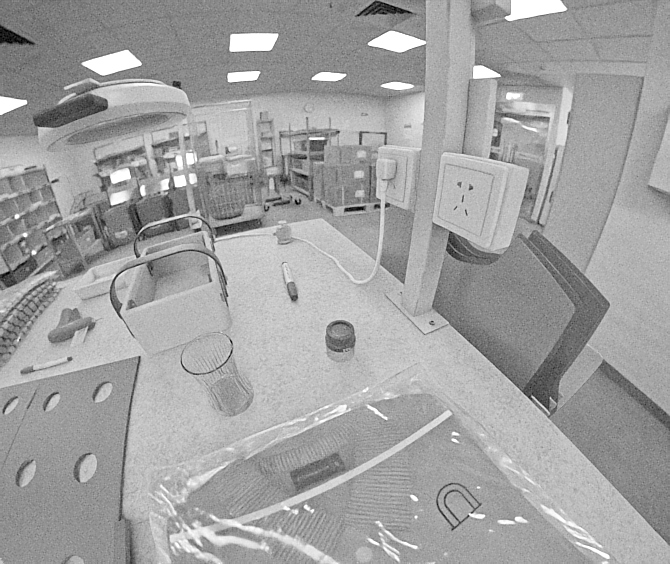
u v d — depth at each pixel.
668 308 0.640
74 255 2.309
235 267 0.551
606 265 0.989
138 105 0.146
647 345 0.764
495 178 0.189
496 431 0.220
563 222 1.227
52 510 0.099
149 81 0.159
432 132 0.249
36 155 2.418
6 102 0.985
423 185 0.294
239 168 5.286
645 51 0.668
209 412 0.251
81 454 0.162
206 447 0.214
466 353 0.325
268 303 0.434
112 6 0.722
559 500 0.136
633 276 0.830
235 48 2.187
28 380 0.225
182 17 1.207
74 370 0.268
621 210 0.826
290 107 5.542
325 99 5.750
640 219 0.731
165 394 0.264
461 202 0.236
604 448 0.671
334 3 1.395
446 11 0.153
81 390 0.234
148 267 0.440
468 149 0.250
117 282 0.462
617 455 0.613
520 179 0.188
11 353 0.258
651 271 0.720
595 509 0.113
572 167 1.050
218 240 0.700
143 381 0.276
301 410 0.262
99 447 0.177
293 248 0.629
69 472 0.139
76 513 0.108
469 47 0.181
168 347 0.326
